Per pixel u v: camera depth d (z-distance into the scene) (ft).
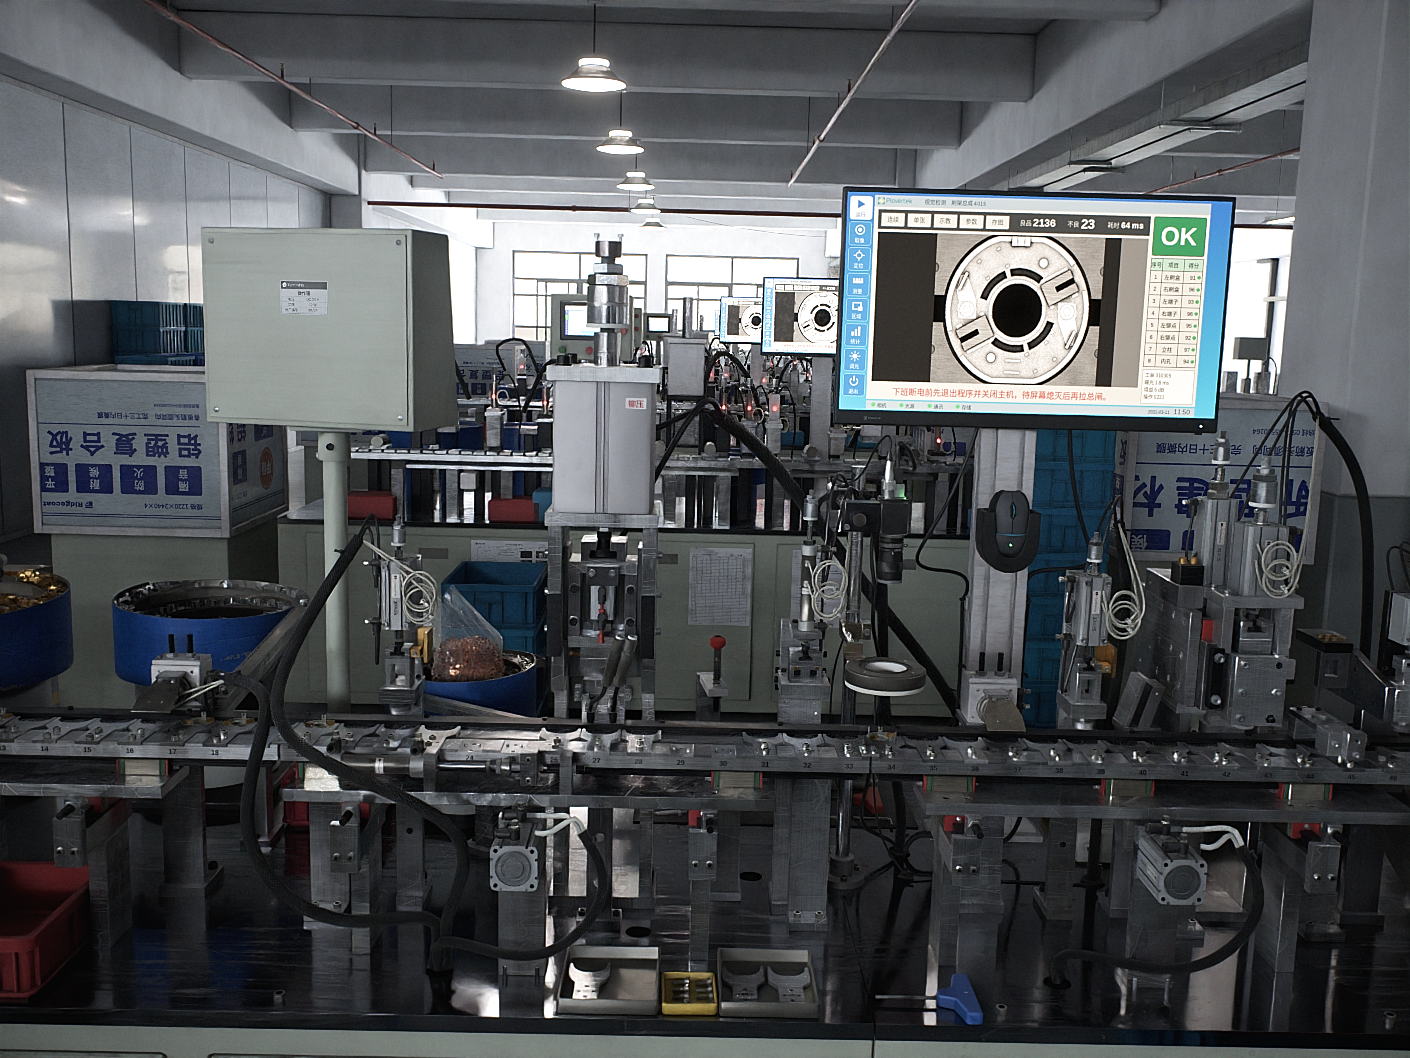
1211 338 5.946
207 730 5.208
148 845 6.138
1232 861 5.754
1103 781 5.129
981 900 5.666
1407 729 5.315
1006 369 5.960
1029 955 5.272
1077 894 5.860
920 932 5.450
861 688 5.188
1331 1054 4.768
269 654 6.126
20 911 5.342
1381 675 5.358
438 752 5.021
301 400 5.686
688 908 5.619
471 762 5.066
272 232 5.615
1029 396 5.979
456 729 5.283
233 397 5.768
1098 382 5.972
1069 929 5.512
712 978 4.954
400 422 5.581
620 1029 4.717
